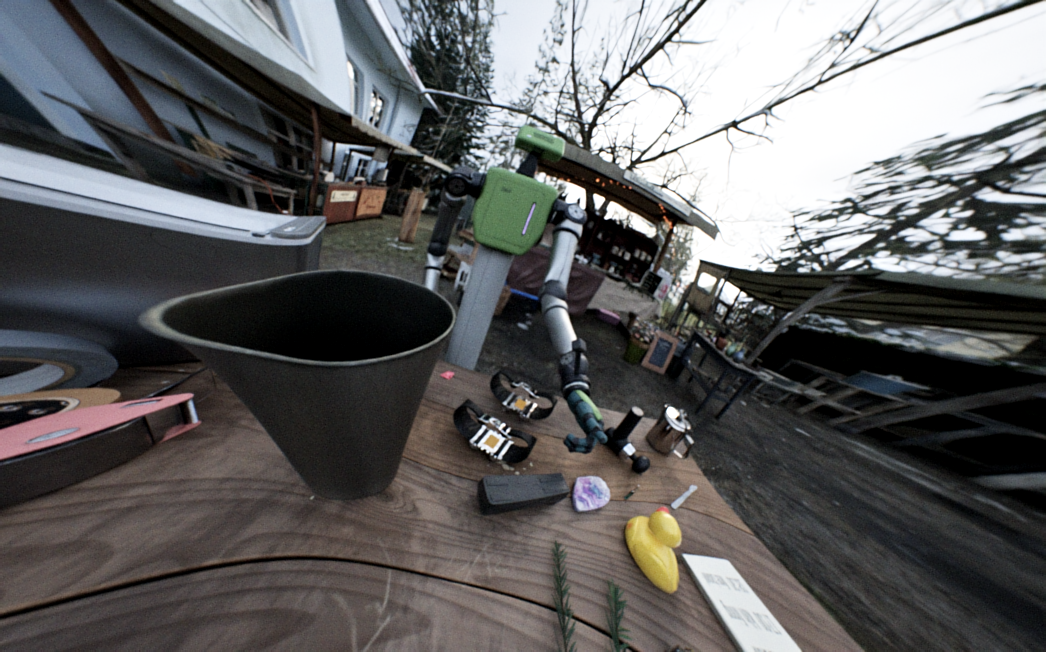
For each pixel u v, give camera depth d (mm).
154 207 425
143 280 331
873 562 1544
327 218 4155
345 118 3280
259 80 3686
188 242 323
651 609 308
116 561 244
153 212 306
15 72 3322
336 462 233
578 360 552
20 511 268
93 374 333
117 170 3215
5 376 356
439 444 474
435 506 343
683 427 587
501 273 1082
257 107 4299
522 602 264
